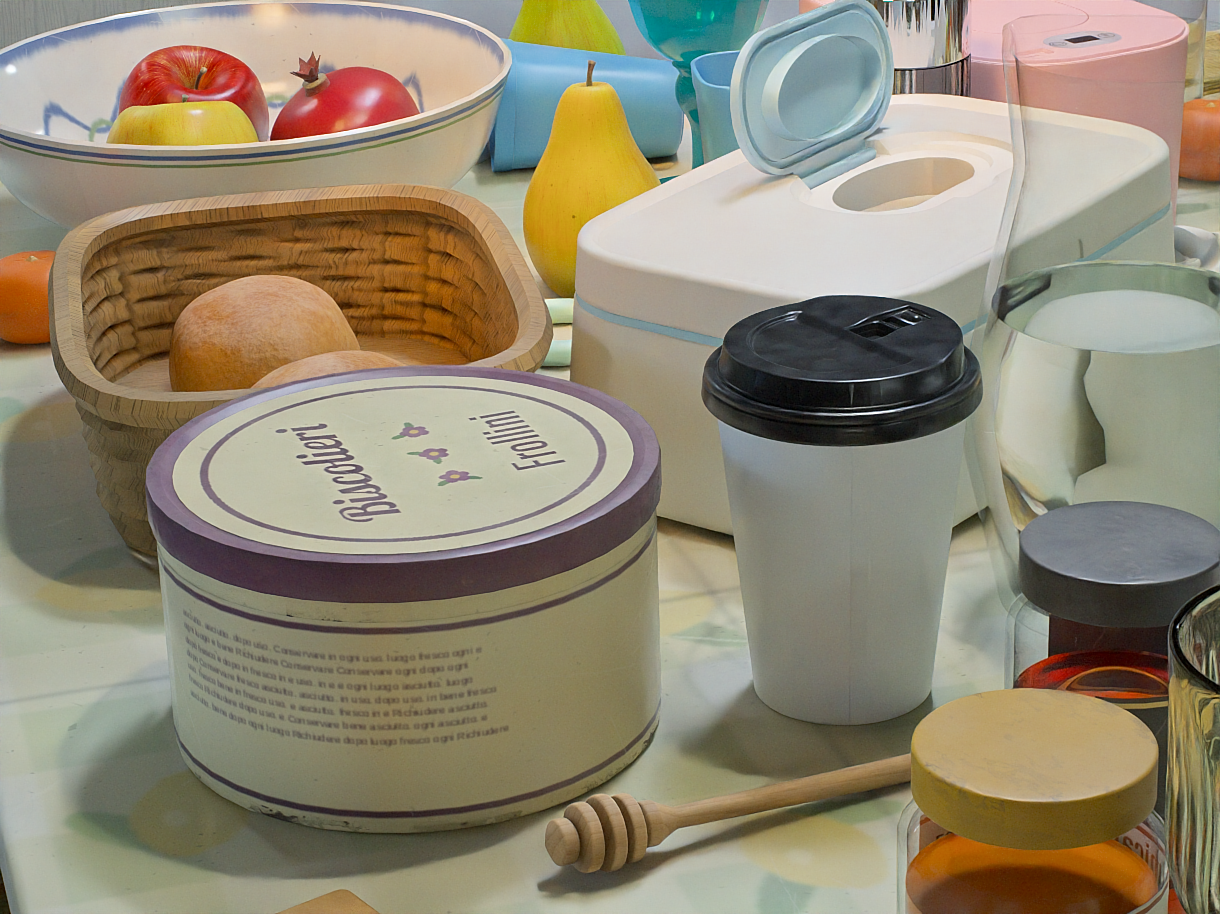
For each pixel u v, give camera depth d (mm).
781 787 968
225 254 1357
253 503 980
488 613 946
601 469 997
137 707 1059
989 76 1408
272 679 960
